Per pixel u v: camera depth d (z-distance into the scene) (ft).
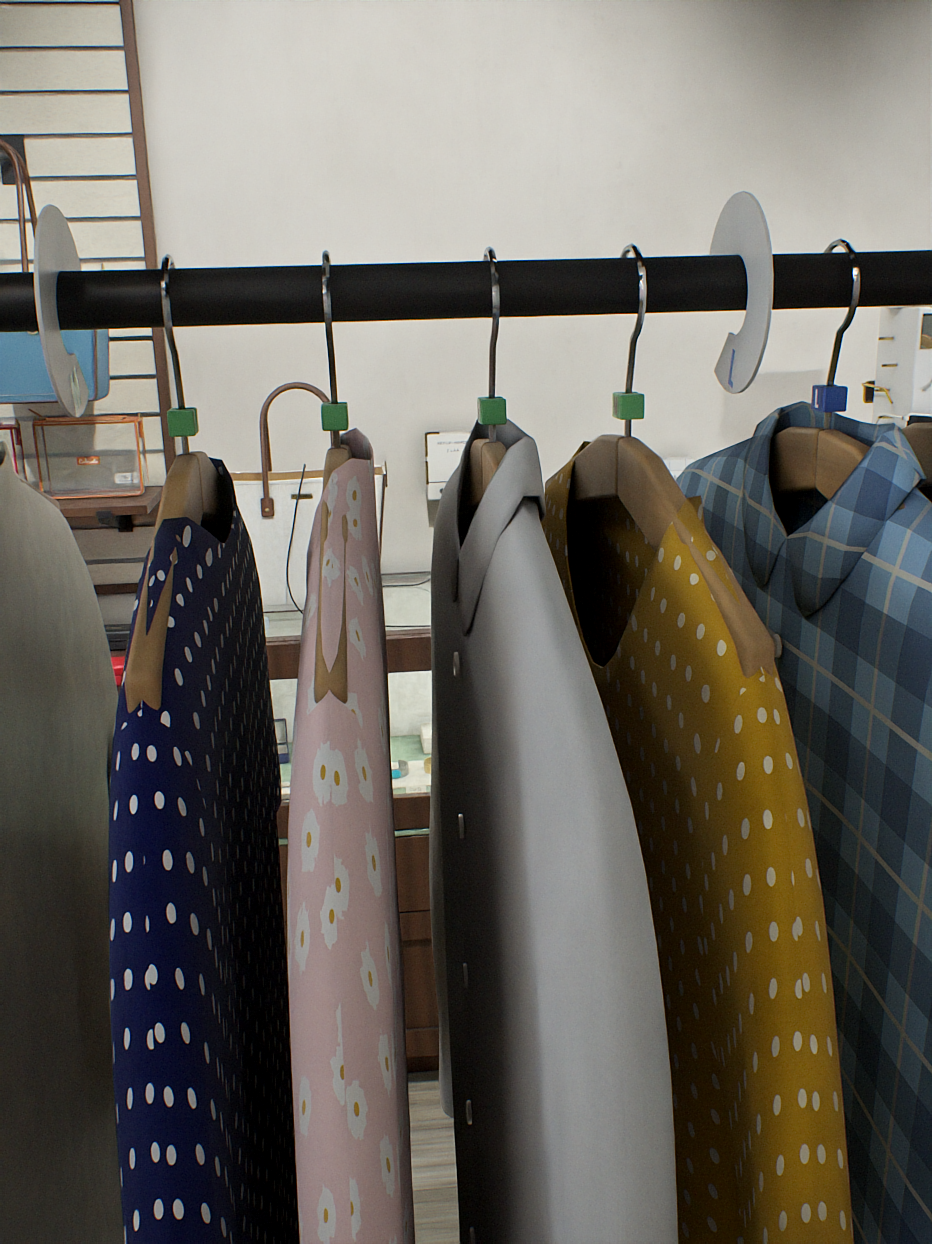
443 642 2.300
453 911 2.457
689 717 1.429
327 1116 1.187
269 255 7.634
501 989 1.567
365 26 7.317
